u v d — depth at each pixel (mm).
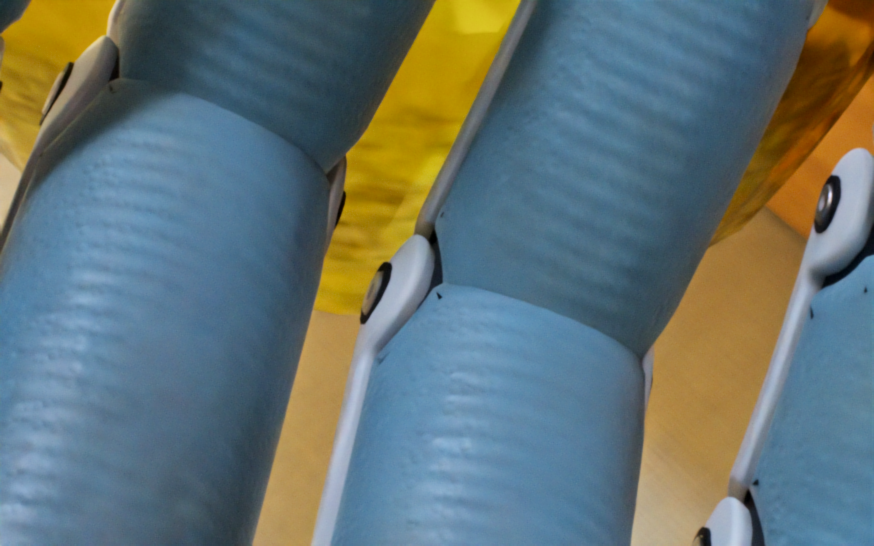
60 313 89
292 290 97
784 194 315
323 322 303
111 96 98
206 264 92
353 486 94
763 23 95
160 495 85
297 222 99
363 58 100
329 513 96
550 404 94
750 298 311
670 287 100
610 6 95
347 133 102
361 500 92
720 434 292
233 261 94
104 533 82
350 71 100
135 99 98
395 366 97
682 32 94
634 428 99
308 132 100
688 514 282
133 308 89
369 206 174
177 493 86
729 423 294
